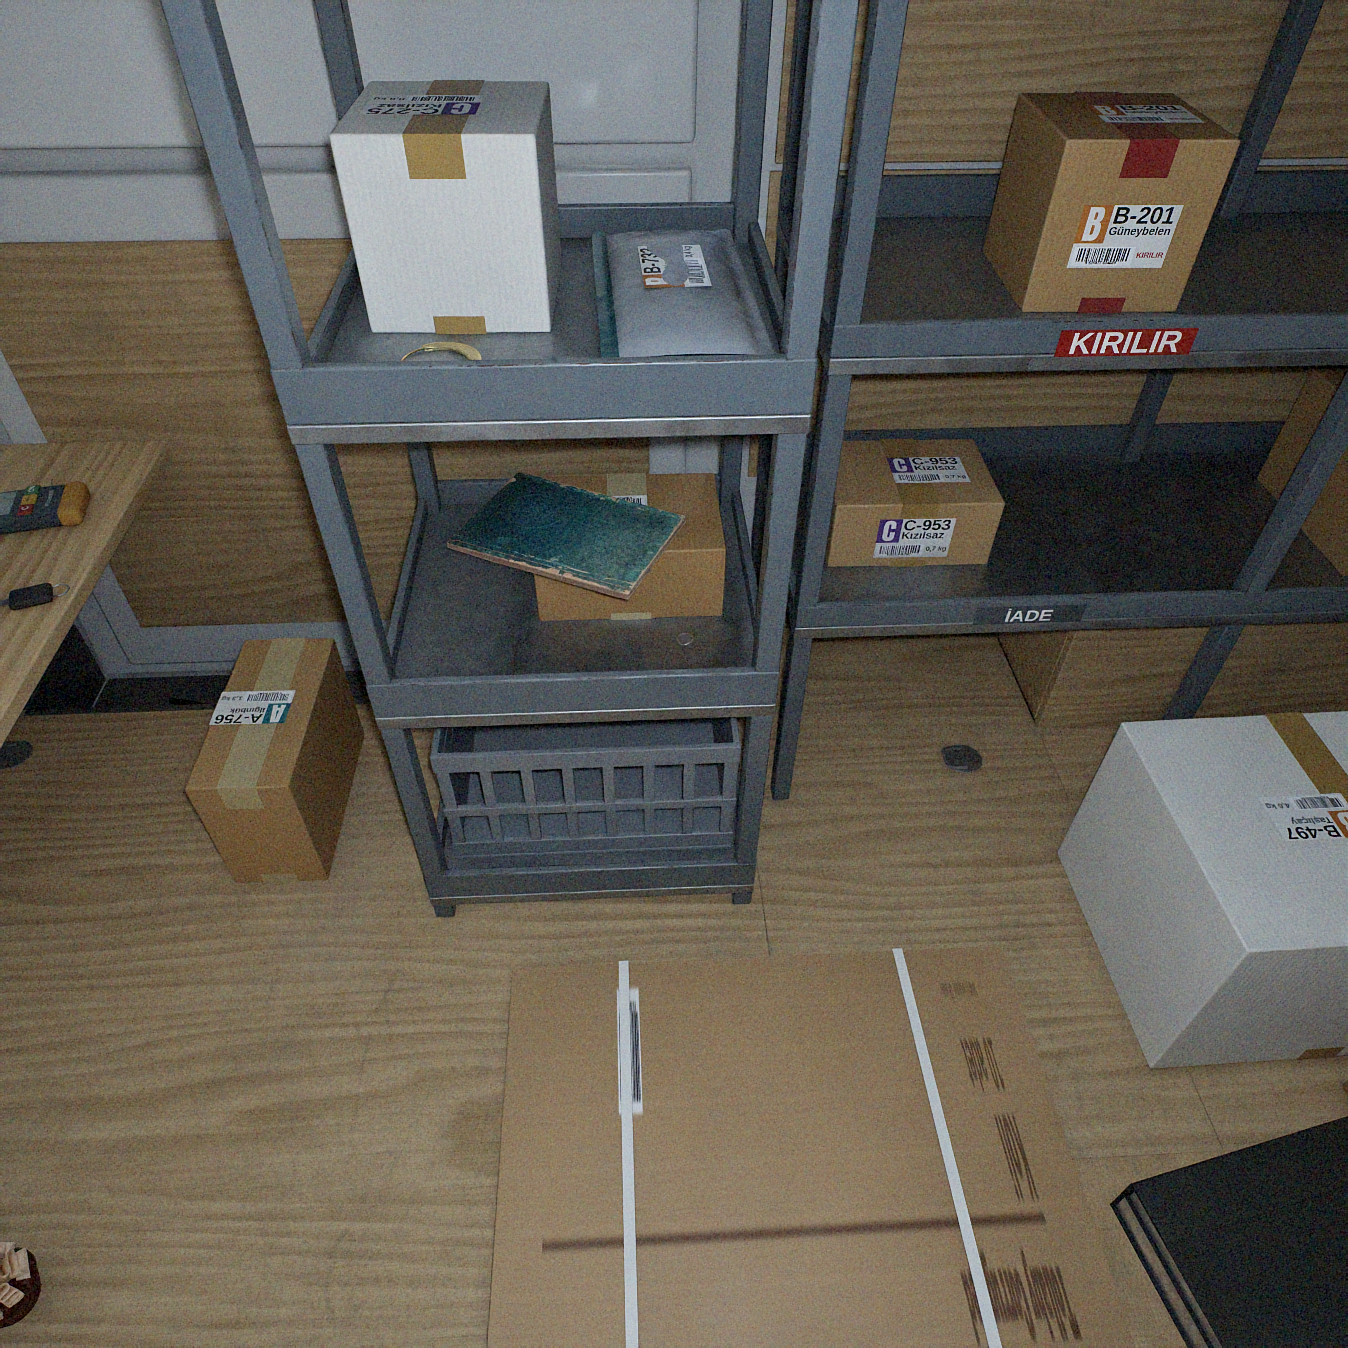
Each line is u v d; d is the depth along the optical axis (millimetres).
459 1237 1041
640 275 913
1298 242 1195
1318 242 1196
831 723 1582
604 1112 1077
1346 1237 980
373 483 1554
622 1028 1146
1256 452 1525
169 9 591
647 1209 1007
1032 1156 1047
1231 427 1490
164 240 1282
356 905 1332
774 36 1165
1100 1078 1168
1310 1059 1186
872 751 1539
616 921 1317
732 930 1308
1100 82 1166
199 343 1377
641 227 1077
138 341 1370
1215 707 1565
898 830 1429
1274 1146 1040
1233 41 1143
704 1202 1012
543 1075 1107
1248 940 988
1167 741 1182
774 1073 1110
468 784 1392
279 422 1470
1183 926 1090
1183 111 994
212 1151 1102
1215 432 1495
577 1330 931
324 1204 1063
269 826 1268
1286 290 1092
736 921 1318
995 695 1630
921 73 1149
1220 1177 1018
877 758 1529
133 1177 1082
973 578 1294
